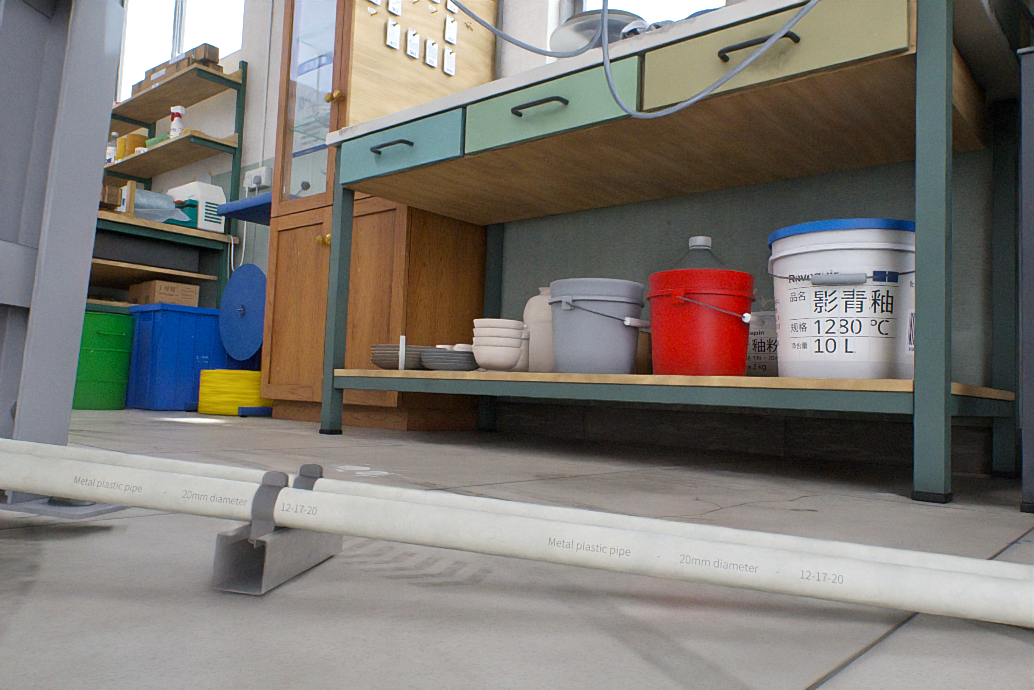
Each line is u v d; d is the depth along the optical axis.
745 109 1.373
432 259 2.358
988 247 1.616
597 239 2.279
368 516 0.474
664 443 2.075
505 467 1.315
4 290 0.595
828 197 1.843
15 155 0.670
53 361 0.642
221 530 0.658
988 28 1.286
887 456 1.708
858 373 1.223
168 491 0.493
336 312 2.009
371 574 0.525
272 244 2.755
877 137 1.487
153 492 0.494
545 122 1.561
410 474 1.149
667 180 1.839
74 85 0.637
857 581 0.431
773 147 1.570
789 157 1.630
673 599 0.493
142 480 0.498
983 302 1.615
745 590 0.525
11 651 0.353
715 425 1.982
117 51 0.684
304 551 0.512
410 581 0.511
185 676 0.331
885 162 1.636
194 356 3.095
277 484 0.492
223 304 3.095
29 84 0.678
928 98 1.111
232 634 0.389
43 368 0.631
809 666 0.378
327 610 0.437
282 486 0.491
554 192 1.991
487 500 0.530
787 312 1.307
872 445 1.730
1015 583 0.426
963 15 1.247
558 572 0.555
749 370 1.659
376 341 2.343
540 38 2.489
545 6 2.485
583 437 2.251
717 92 1.314
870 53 1.151
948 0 1.113
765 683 0.352
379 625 0.414
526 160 1.727
